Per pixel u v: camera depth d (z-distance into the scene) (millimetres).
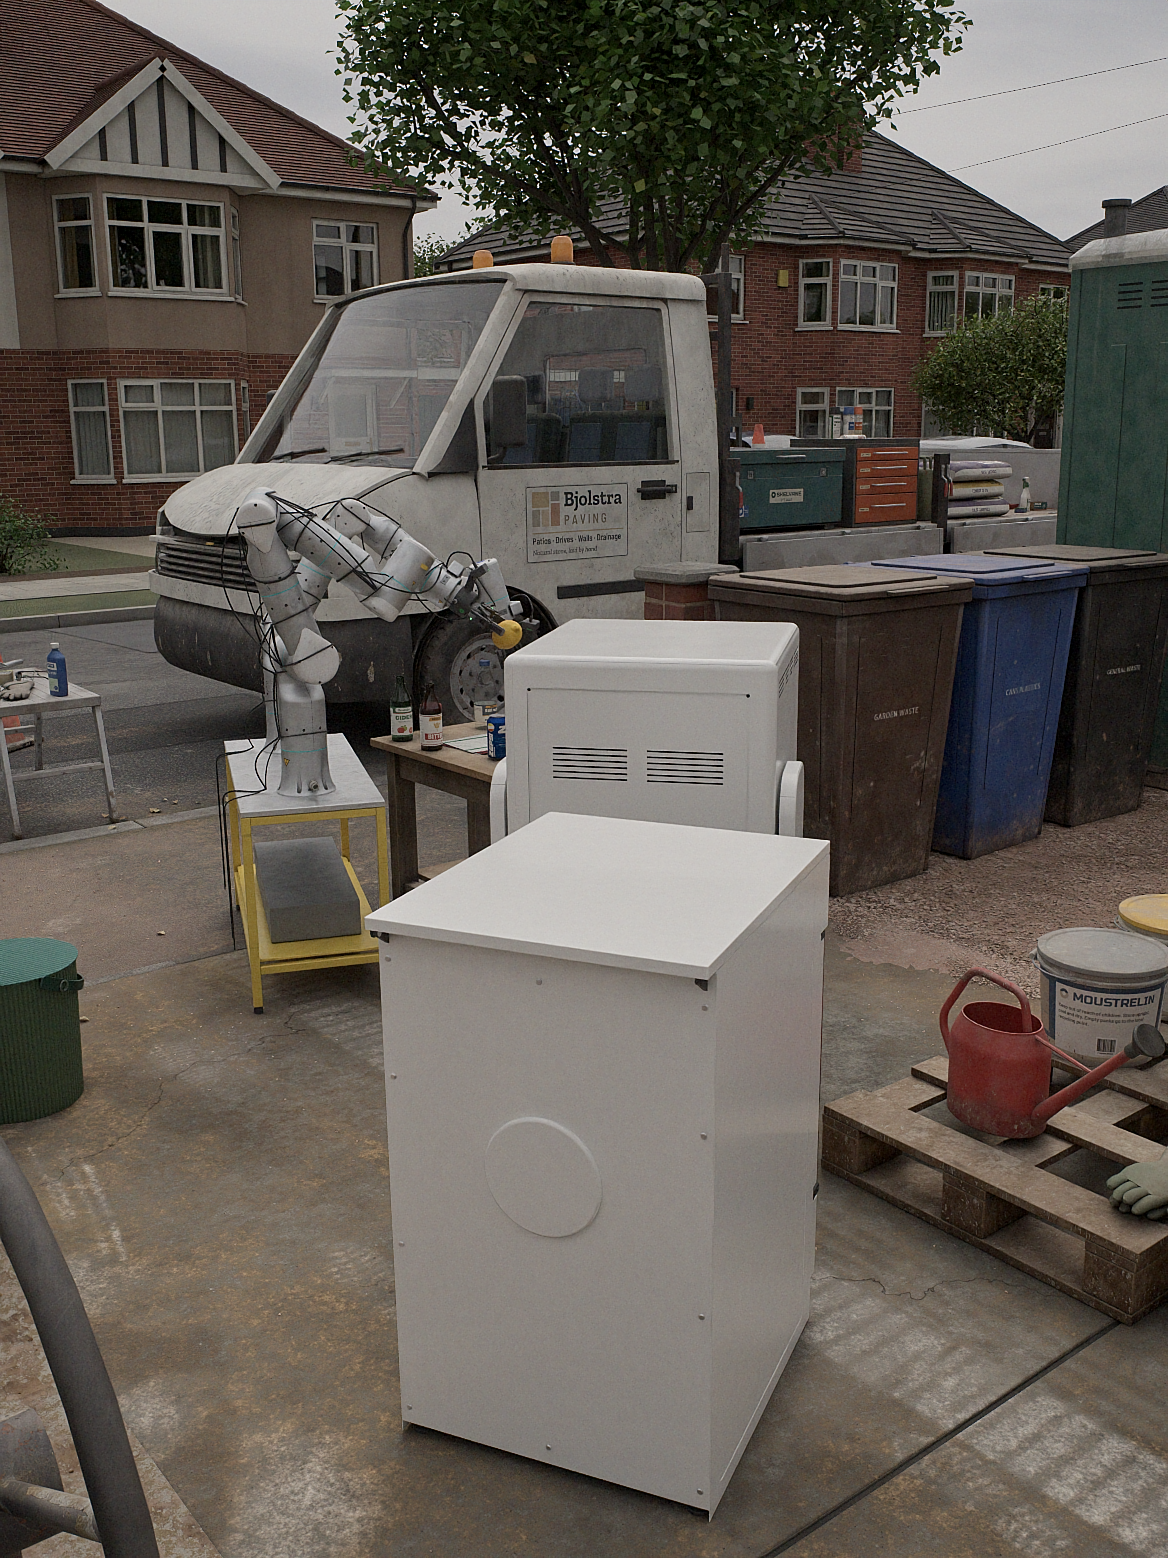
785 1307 2327
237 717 7803
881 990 3942
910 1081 3112
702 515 7422
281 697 3807
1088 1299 2512
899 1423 2224
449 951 1986
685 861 2228
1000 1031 2791
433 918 1980
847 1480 2103
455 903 2042
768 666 2743
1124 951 3173
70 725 7638
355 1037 3672
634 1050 1902
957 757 5035
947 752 5064
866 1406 2264
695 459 7331
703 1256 1929
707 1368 1966
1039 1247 2658
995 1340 2424
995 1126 2816
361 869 5077
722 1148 1919
